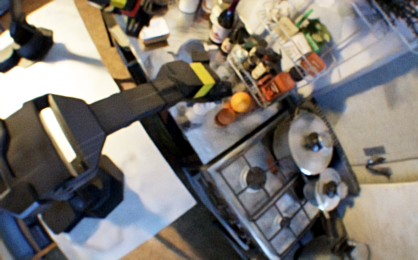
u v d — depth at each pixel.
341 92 0.612
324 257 0.557
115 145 0.505
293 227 0.636
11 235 0.544
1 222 0.534
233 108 0.668
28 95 0.434
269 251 0.576
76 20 0.548
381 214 0.580
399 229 0.493
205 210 1.411
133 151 0.518
